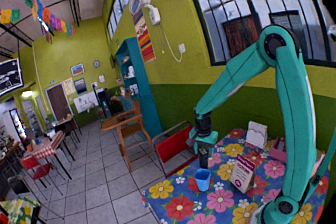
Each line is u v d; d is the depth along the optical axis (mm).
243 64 203
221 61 958
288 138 143
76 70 4294
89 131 4019
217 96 312
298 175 115
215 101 326
